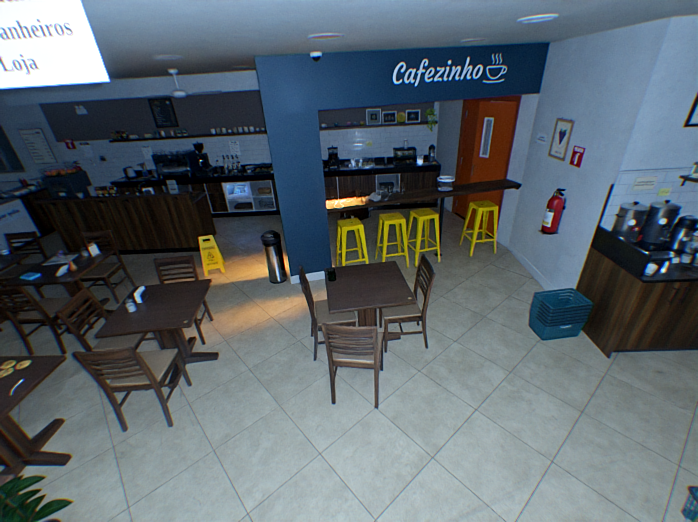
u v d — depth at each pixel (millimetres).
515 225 5028
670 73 2605
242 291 4622
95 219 5554
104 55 2569
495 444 2510
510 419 2684
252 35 2065
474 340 3507
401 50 3642
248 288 4678
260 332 3818
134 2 1181
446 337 3572
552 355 3262
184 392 3113
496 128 5040
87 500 2321
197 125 6964
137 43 2092
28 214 6530
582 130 3446
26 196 6552
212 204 7183
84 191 5623
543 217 4248
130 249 5827
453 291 4329
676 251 3090
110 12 1297
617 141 2987
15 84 882
